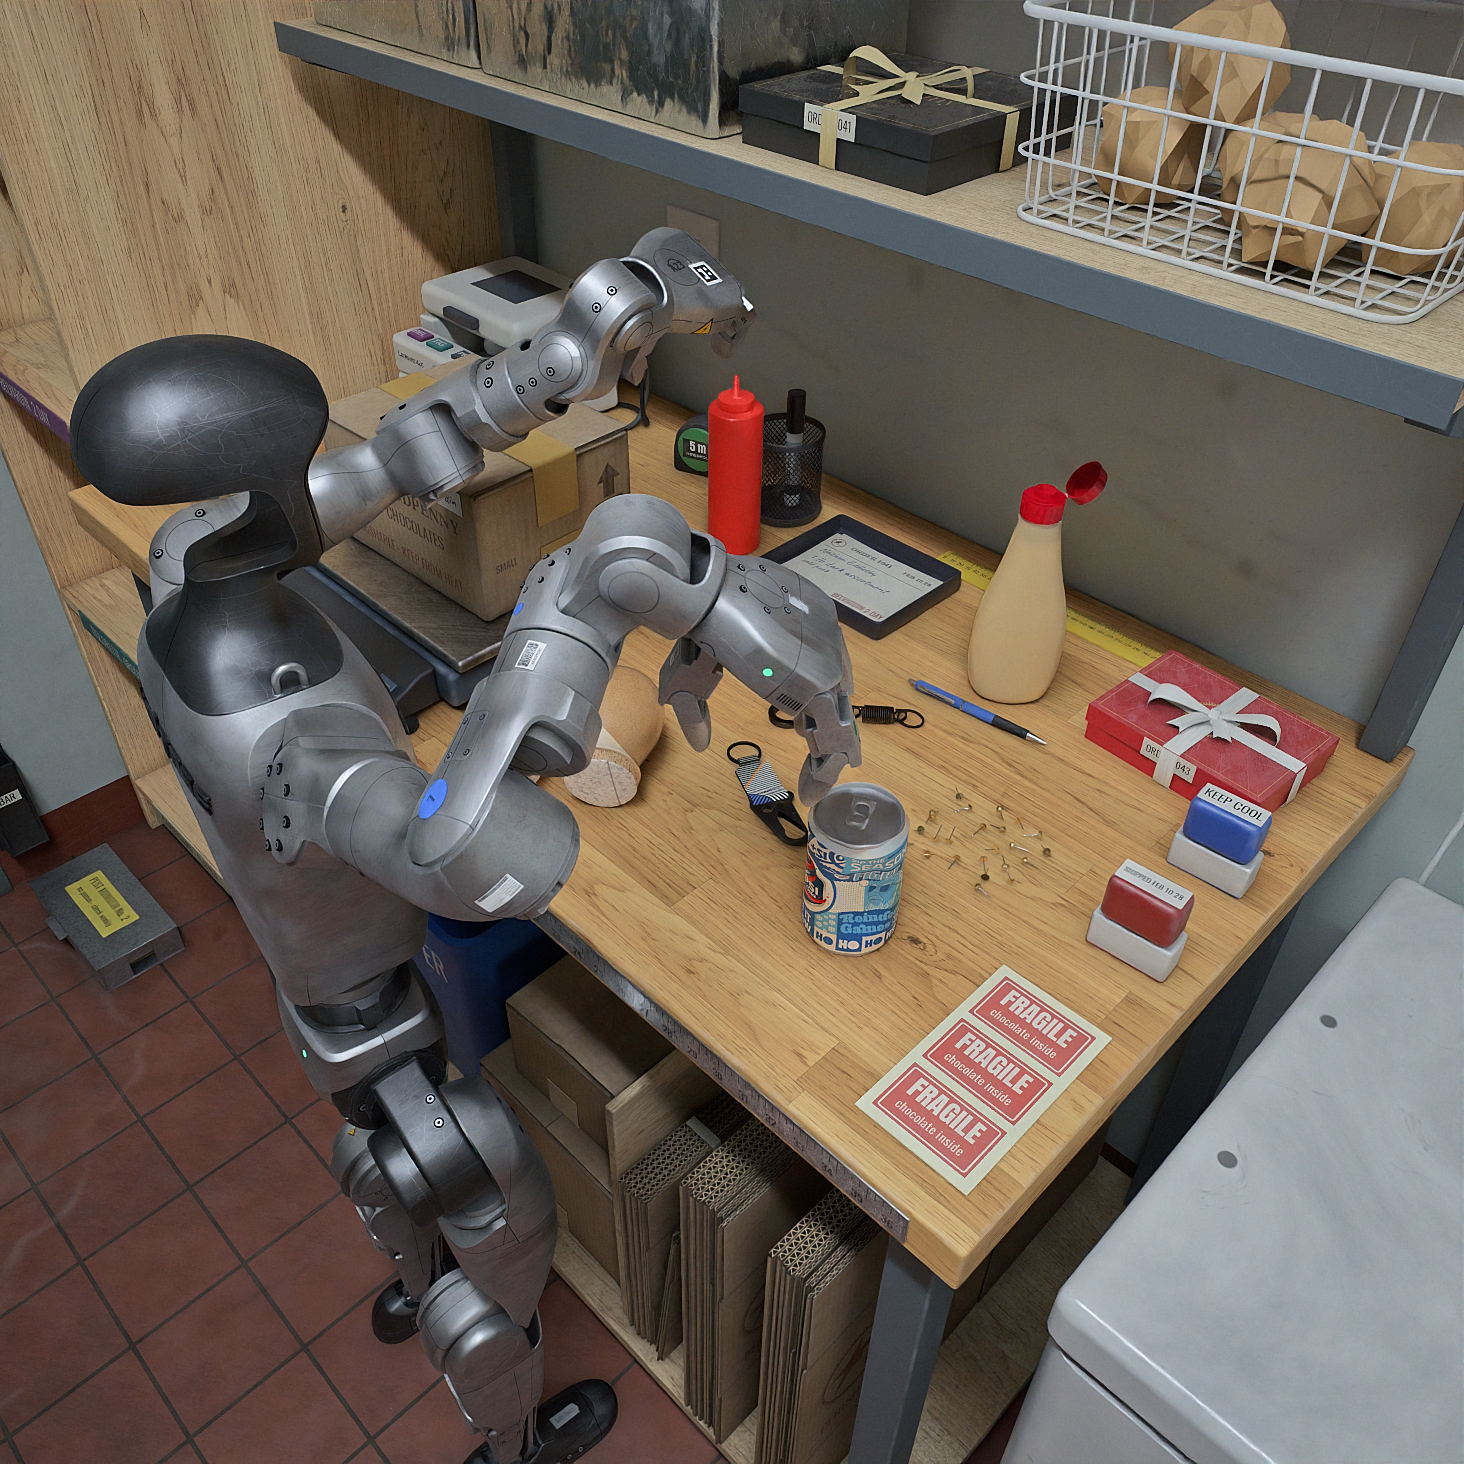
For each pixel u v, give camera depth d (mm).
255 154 1420
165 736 821
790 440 1350
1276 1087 884
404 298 1641
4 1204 1708
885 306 1314
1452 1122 864
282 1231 1683
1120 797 1042
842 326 1369
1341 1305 765
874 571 1292
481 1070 1498
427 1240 1481
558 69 1087
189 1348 1563
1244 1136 854
